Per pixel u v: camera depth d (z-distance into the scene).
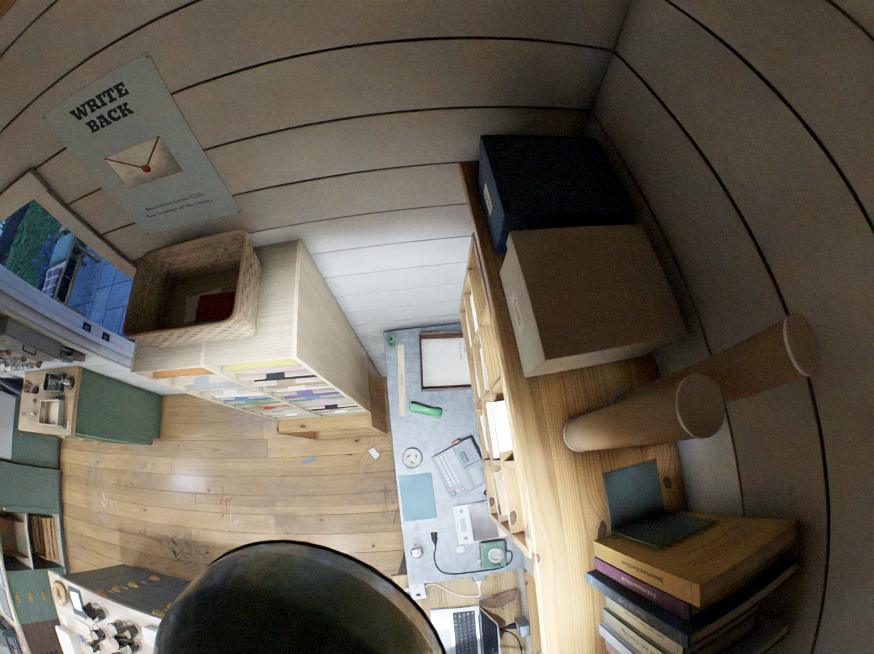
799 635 0.127
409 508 1.245
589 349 0.394
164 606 1.191
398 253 0.989
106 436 1.618
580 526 0.409
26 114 0.280
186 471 2.080
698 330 0.397
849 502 0.139
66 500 1.869
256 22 0.347
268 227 0.793
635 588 0.281
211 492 2.033
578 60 0.462
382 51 0.437
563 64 0.472
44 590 1.156
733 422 0.331
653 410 0.254
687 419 0.215
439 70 0.481
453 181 0.740
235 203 0.690
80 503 1.882
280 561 0.246
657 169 0.427
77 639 0.786
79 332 1.215
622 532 0.381
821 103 0.139
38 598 1.035
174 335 0.664
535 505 0.424
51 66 0.241
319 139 0.582
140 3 0.244
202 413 2.252
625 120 0.471
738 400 0.324
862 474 0.131
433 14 0.386
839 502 0.152
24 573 1.030
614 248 0.450
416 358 1.481
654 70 0.363
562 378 0.492
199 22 0.316
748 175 0.267
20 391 1.550
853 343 0.161
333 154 0.623
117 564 1.722
